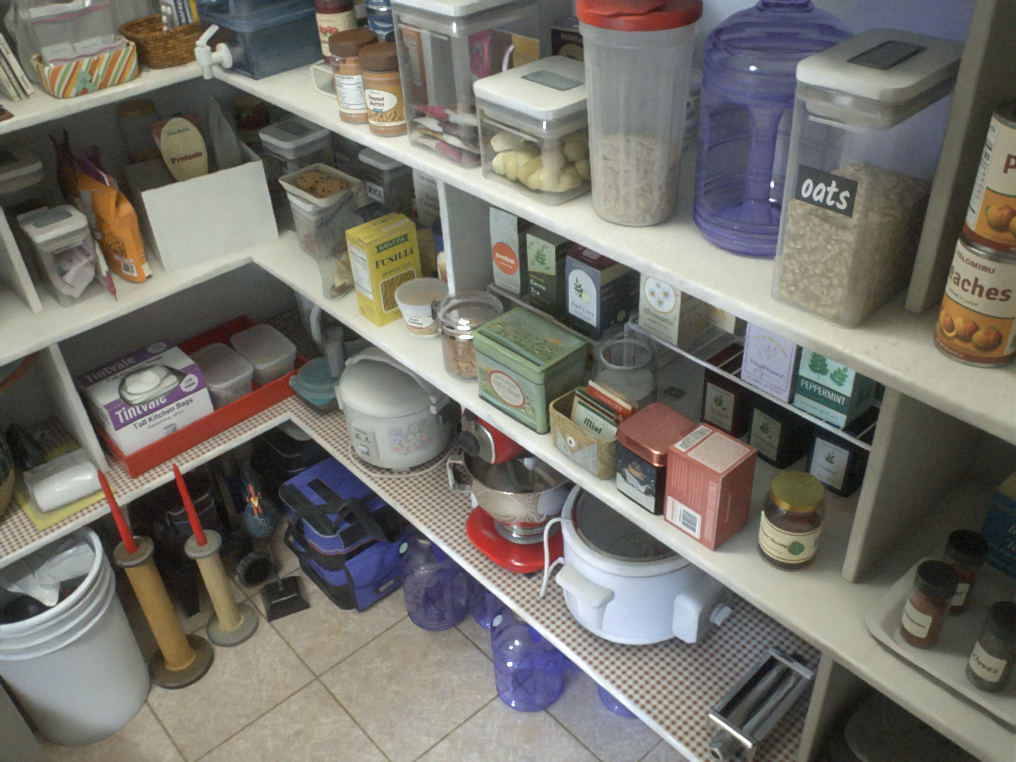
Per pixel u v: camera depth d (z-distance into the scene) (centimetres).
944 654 106.1
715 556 120.4
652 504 125.9
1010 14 76.3
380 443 193.0
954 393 81.7
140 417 198.9
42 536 189.2
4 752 50.7
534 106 108.7
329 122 144.2
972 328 82.6
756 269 100.6
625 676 154.9
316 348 238.7
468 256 156.2
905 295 94.8
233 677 219.2
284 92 155.2
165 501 221.8
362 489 228.1
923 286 89.8
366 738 204.4
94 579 189.2
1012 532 111.8
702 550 121.4
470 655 220.6
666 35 136.5
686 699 150.8
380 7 145.8
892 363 85.7
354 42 134.2
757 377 126.0
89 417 210.7
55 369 189.4
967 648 106.6
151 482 200.9
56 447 212.2
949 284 83.8
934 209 85.4
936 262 88.4
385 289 165.5
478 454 162.2
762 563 119.0
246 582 238.2
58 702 196.1
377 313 166.7
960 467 125.9
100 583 193.5
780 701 145.1
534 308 158.9
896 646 105.7
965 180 84.7
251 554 237.1
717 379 135.3
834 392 117.3
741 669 154.7
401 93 133.2
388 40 140.7
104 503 196.2
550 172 115.2
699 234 107.6
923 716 101.3
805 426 130.7
